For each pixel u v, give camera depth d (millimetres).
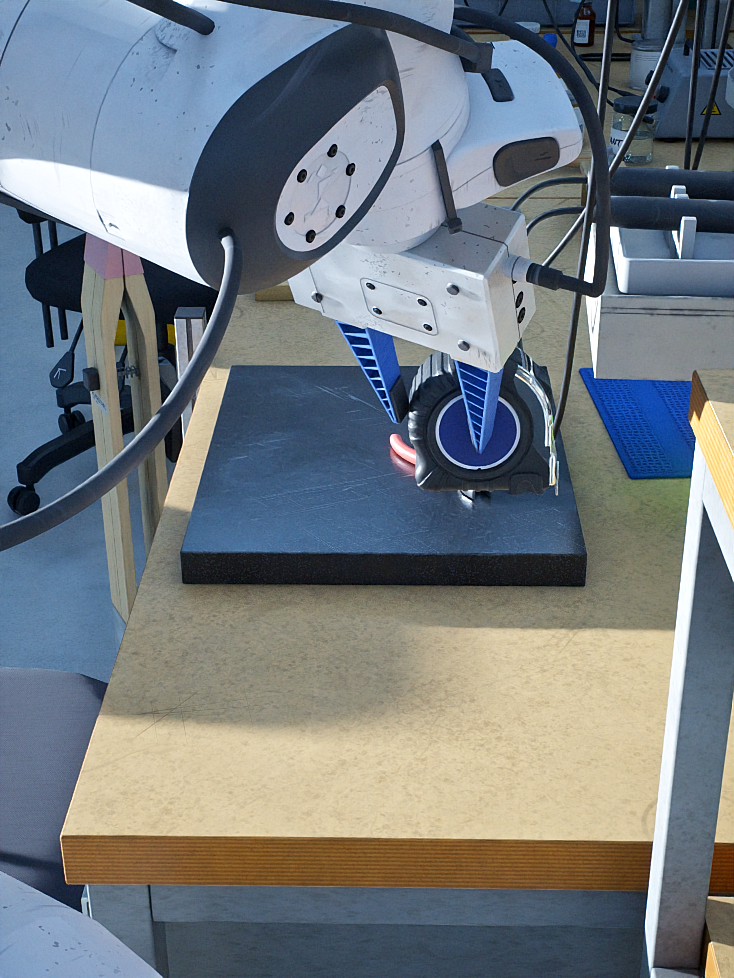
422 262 673
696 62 1218
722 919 843
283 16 512
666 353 1121
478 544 1165
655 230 1250
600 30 3225
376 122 542
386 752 980
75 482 2995
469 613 1131
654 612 1131
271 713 1019
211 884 925
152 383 1724
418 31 535
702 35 3051
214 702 1031
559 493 1241
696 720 769
